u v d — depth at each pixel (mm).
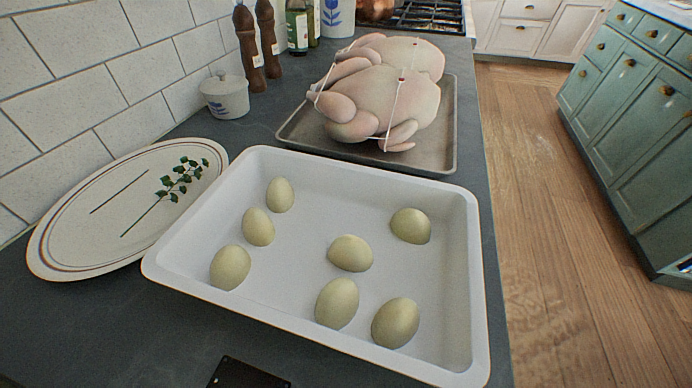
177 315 296
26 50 337
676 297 1261
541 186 1800
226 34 661
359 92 459
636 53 1645
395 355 217
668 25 1471
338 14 982
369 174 379
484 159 501
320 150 490
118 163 451
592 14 2845
